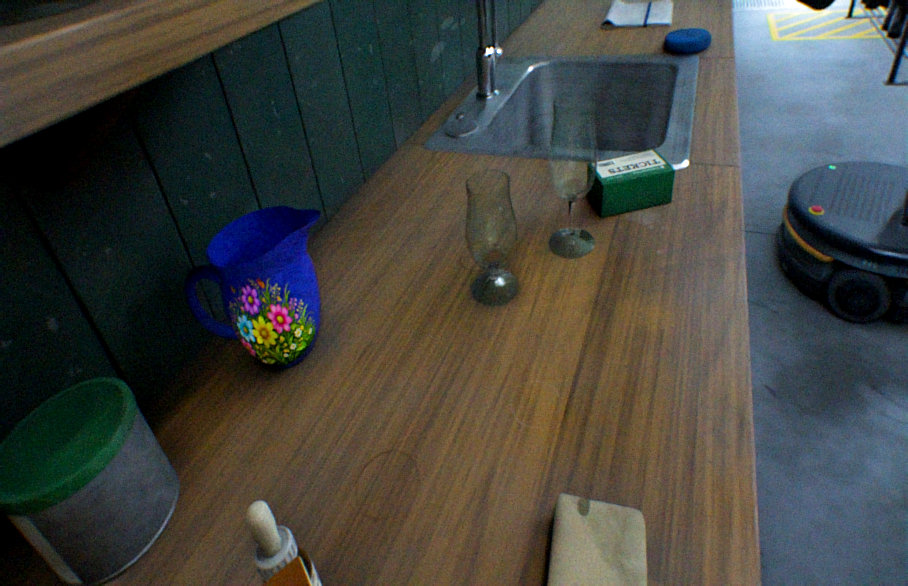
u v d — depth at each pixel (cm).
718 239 57.9
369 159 83.1
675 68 102.1
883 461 135.2
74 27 23.9
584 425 42.0
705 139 76.6
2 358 39.6
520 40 134.0
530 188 73.4
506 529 36.5
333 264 66.2
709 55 103.6
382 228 71.3
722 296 50.9
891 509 126.0
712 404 41.7
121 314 47.9
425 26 95.1
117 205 46.4
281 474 42.9
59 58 23.5
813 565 119.4
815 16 420.3
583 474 38.8
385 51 83.7
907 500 127.0
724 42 108.2
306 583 22.3
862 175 187.3
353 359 52.2
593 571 31.3
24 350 40.9
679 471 37.8
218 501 41.9
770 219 222.3
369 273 63.4
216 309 58.1
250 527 28.0
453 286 58.8
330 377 50.7
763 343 171.2
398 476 41.1
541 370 47.2
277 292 46.9
